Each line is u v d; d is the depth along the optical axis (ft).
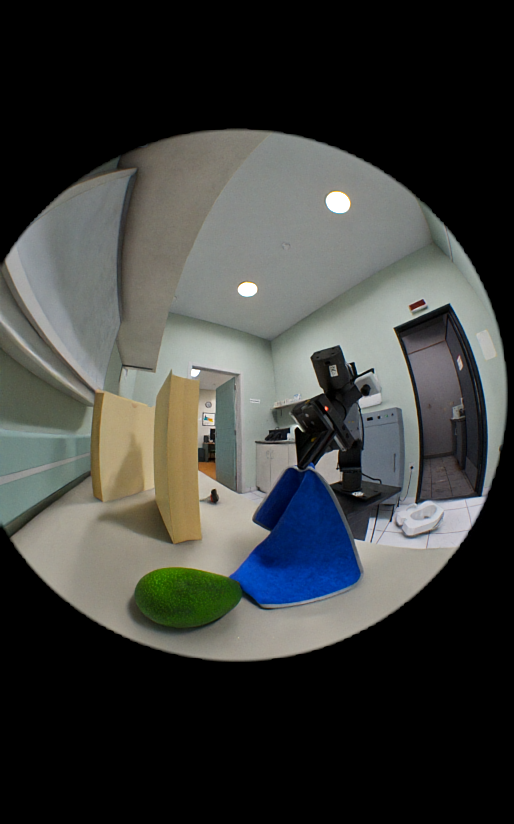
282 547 0.473
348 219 2.769
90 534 0.476
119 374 3.450
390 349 4.715
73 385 0.903
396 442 3.307
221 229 4.015
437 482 3.099
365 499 0.915
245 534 0.809
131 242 0.933
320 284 6.361
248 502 1.372
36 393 0.586
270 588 0.328
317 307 8.004
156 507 1.112
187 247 1.142
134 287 1.513
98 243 0.553
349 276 5.462
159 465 0.997
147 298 1.738
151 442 1.736
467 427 2.366
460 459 2.713
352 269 5.023
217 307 8.384
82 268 0.546
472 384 1.731
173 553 0.559
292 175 1.680
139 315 2.027
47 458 0.591
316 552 0.416
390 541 1.884
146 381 7.137
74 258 0.415
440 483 2.869
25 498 0.258
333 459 5.011
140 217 0.705
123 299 1.655
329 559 0.374
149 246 1.040
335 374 0.818
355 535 0.943
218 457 10.804
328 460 5.180
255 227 3.932
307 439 0.776
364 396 0.795
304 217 3.244
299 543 0.452
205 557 0.563
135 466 1.427
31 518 0.268
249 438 9.134
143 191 0.462
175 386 0.889
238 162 0.339
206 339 9.211
